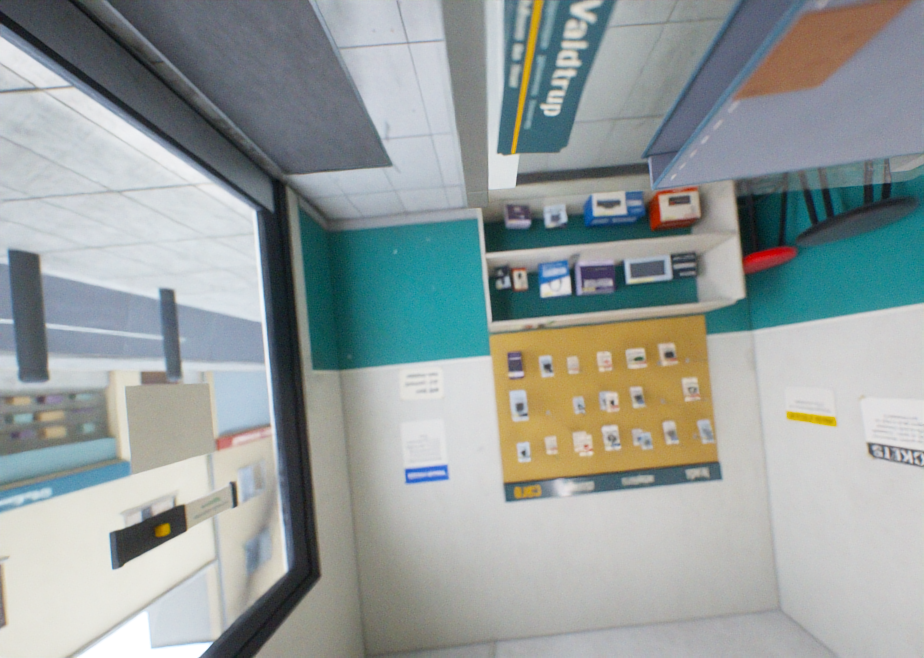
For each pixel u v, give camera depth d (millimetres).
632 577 1576
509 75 137
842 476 1238
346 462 1540
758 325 1556
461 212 1568
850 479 1211
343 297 1563
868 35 116
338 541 1399
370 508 1557
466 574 1562
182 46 733
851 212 955
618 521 1577
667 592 1578
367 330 1564
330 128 1005
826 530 1320
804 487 1398
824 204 1138
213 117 929
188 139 855
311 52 774
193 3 656
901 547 1074
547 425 1553
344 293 1563
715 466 1550
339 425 1505
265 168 1155
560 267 1430
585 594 1571
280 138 1025
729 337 1595
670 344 1485
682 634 1498
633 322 1565
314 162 1148
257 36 728
